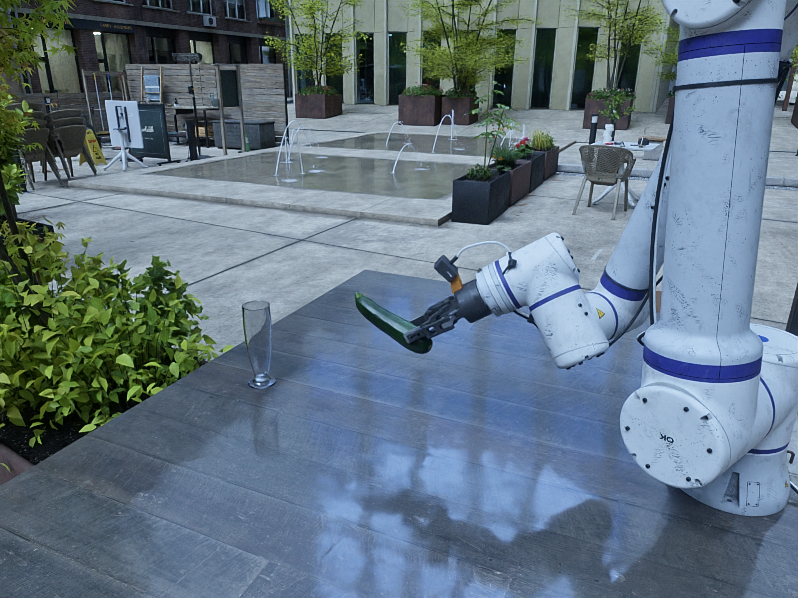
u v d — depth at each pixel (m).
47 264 1.982
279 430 1.232
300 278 4.691
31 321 2.292
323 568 0.886
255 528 0.964
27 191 8.103
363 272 2.243
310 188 8.102
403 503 1.023
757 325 1.047
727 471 1.004
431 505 1.019
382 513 0.999
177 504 1.017
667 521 0.986
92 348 1.935
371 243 5.706
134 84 14.565
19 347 2.042
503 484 1.073
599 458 1.149
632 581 0.867
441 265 1.102
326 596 0.838
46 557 0.902
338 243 5.697
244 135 12.109
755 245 0.790
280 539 0.941
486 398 1.363
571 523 0.980
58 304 1.787
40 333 2.004
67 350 1.832
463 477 1.091
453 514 0.998
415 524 0.975
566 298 1.033
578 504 1.024
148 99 14.183
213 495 1.039
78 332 1.842
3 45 1.883
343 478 1.086
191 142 10.767
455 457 1.149
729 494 1.025
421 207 6.959
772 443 0.975
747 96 0.726
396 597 0.838
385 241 5.780
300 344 1.632
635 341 1.667
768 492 0.993
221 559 0.901
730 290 0.794
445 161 10.885
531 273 1.053
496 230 6.237
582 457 1.152
